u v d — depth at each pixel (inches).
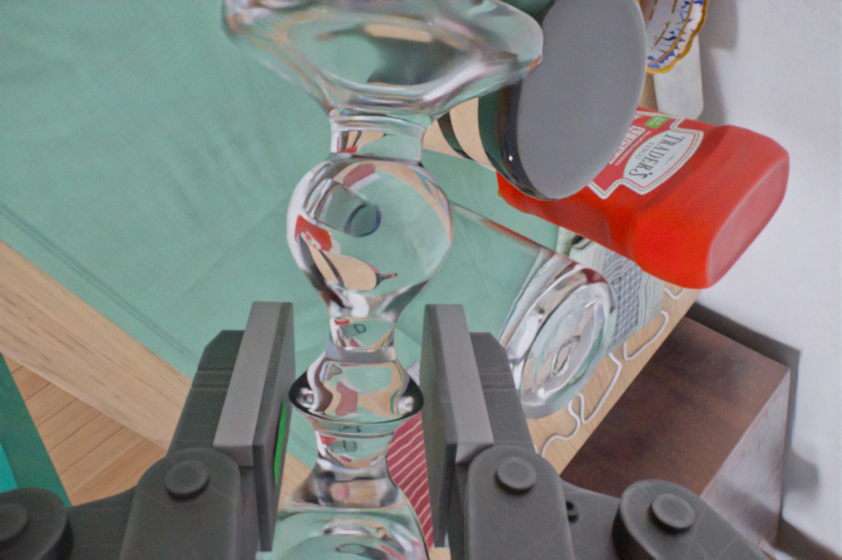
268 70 11.53
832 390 31.87
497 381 4.19
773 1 18.82
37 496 2.96
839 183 22.05
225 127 11.42
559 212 13.61
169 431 13.23
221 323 12.99
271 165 12.33
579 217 13.20
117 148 10.35
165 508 2.95
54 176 9.90
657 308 25.43
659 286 24.76
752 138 11.95
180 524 2.89
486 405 3.99
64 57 9.37
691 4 15.31
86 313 11.11
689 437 30.48
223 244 12.31
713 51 21.67
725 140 11.99
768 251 27.40
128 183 10.68
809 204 23.75
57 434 43.79
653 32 15.86
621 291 22.55
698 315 35.75
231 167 11.80
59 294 10.68
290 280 13.72
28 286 10.31
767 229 26.40
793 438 38.72
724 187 11.28
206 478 3.04
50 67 9.30
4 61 8.92
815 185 22.87
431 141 8.07
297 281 13.86
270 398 3.68
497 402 4.02
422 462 19.28
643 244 11.81
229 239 12.36
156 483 3.07
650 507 3.11
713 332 33.15
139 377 12.28
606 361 26.08
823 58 19.04
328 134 12.91
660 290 25.00
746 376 31.21
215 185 11.73
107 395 11.98
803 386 33.51
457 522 3.44
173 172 11.11
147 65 10.16
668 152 12.35
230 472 3.16
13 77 9.06
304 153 12.71
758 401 30.32
